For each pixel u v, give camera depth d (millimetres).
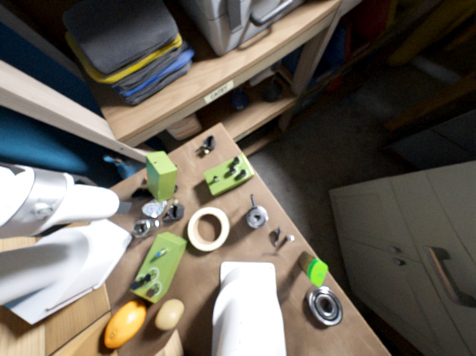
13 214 146
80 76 550
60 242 295
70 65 521
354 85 1259
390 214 702
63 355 272
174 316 288
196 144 425
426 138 971
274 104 840
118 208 230
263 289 254
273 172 1277
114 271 357
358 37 888
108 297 345
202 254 347
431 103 1019
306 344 291
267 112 831
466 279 521
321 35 571
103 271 341
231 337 176
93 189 204
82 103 740
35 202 153
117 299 342
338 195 1075
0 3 418
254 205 302
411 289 663
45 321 348
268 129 1135
